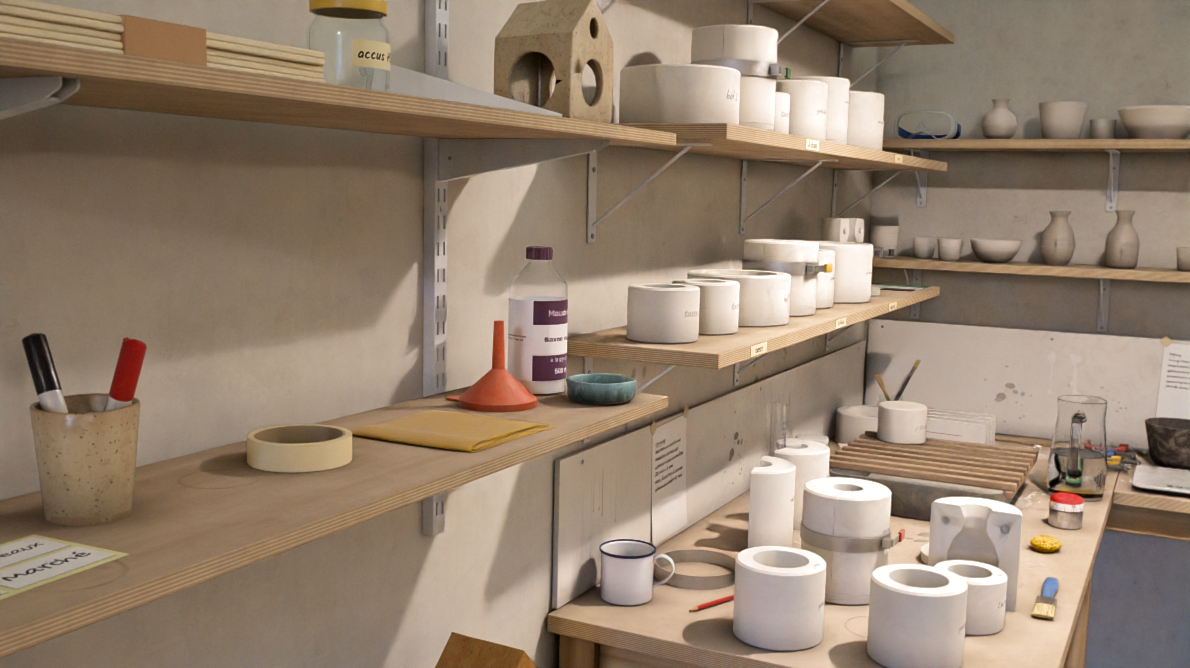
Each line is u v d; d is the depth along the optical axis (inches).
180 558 29.81
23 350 35.91
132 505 33.81
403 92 44.71
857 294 92.98
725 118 64.06
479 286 58.58
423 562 56.04
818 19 97.78
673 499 81.89
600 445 71.15
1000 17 118.94
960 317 123.71
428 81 45.26
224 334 43.34
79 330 37.66
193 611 43.02
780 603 62.06
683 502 83.50
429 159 53.48
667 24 76.27
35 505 34.29
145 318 40.00
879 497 69.43
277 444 38.96
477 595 60.66
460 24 55.36
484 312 59.18
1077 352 118.20
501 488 62.00
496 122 40.35
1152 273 106.90
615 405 52.87
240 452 41.72
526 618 65.51
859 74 118.84
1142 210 114.59
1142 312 115.48
